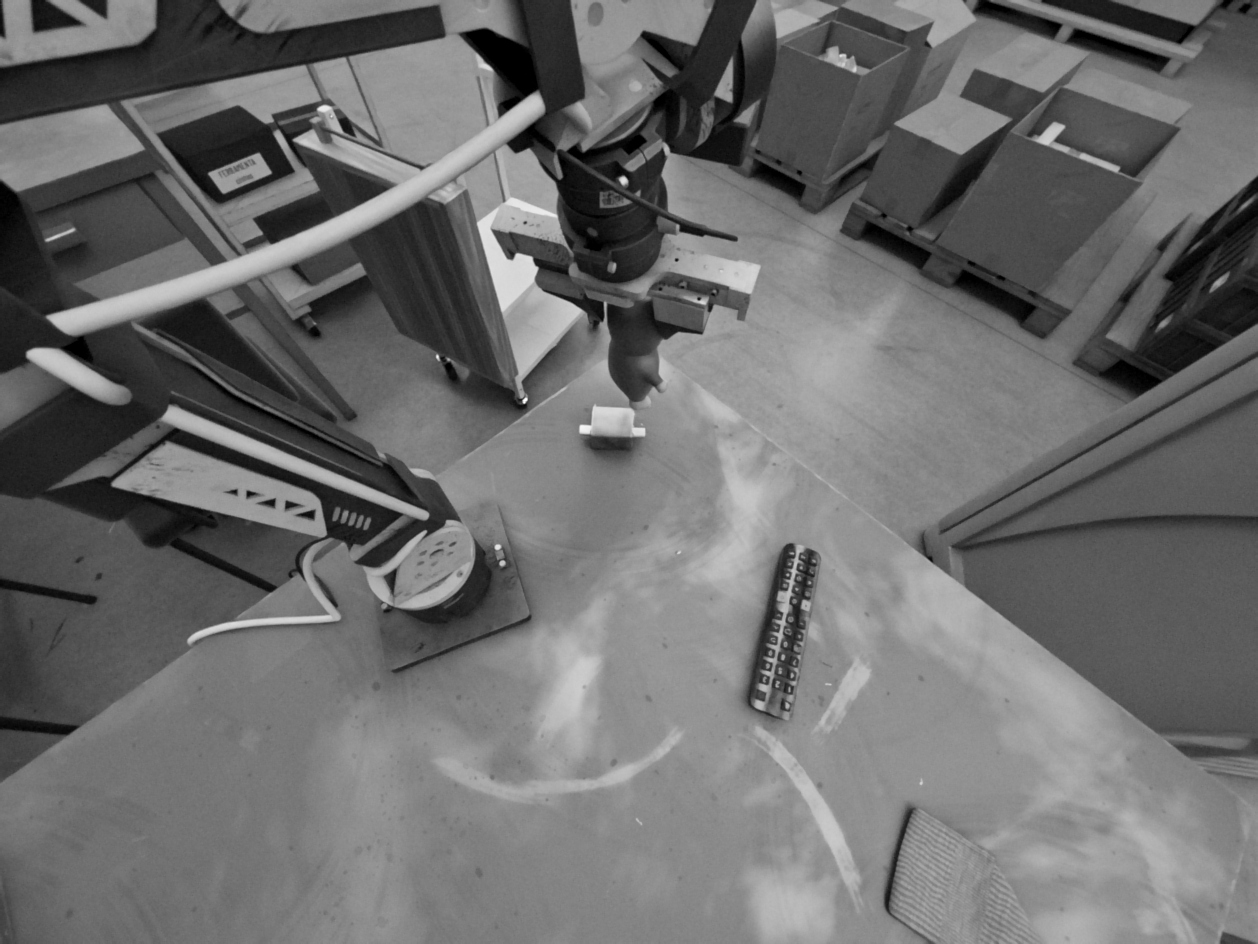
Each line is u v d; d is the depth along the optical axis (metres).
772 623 0.451
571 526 0.517
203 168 1.345
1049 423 1.677
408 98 2.715
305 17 0.118
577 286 0.334
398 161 0.961
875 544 0.516
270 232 1.610
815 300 1.961
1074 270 1.879
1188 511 0.752
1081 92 1.773
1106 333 1.718
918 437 1.631
